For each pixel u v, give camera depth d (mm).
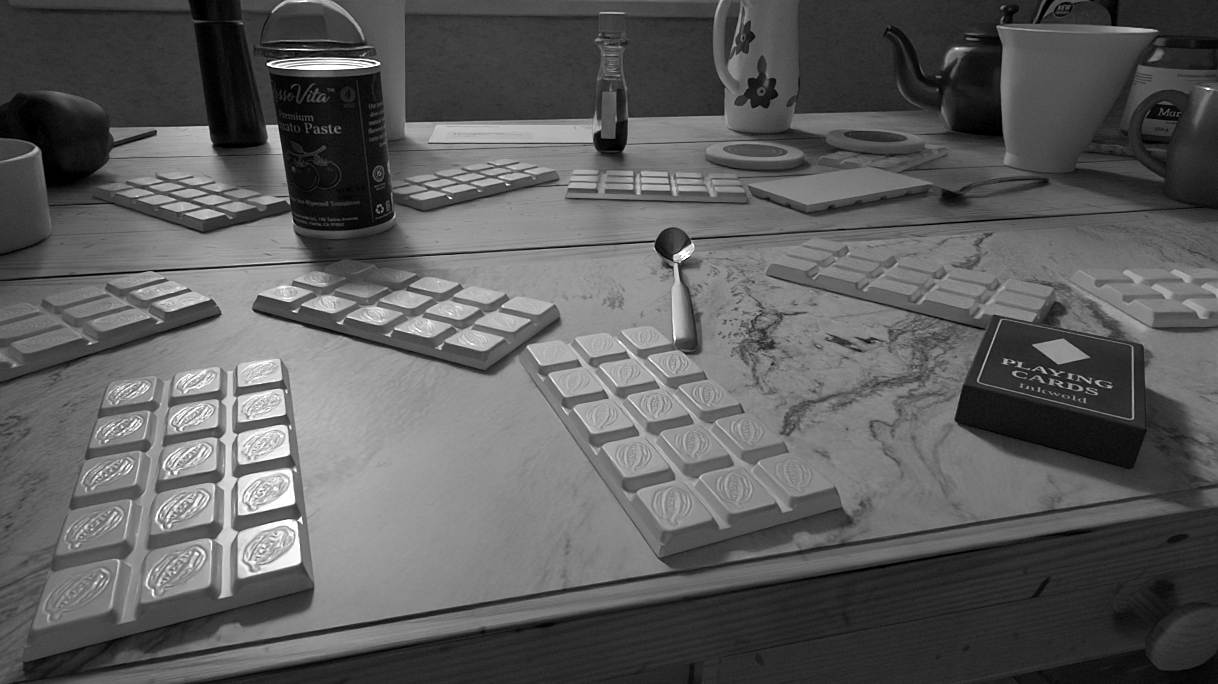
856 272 480
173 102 1329
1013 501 286
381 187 554
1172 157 679
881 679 353
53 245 522
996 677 398
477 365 371
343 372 366
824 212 635
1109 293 465
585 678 243
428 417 331
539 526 267
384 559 251
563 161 787
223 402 330
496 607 234
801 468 288
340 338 400
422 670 225
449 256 520
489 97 1451
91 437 298
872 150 807
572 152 827
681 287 448
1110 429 304
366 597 236
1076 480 299
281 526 252
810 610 256
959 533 270
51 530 261
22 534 259
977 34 924
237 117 797
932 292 452
